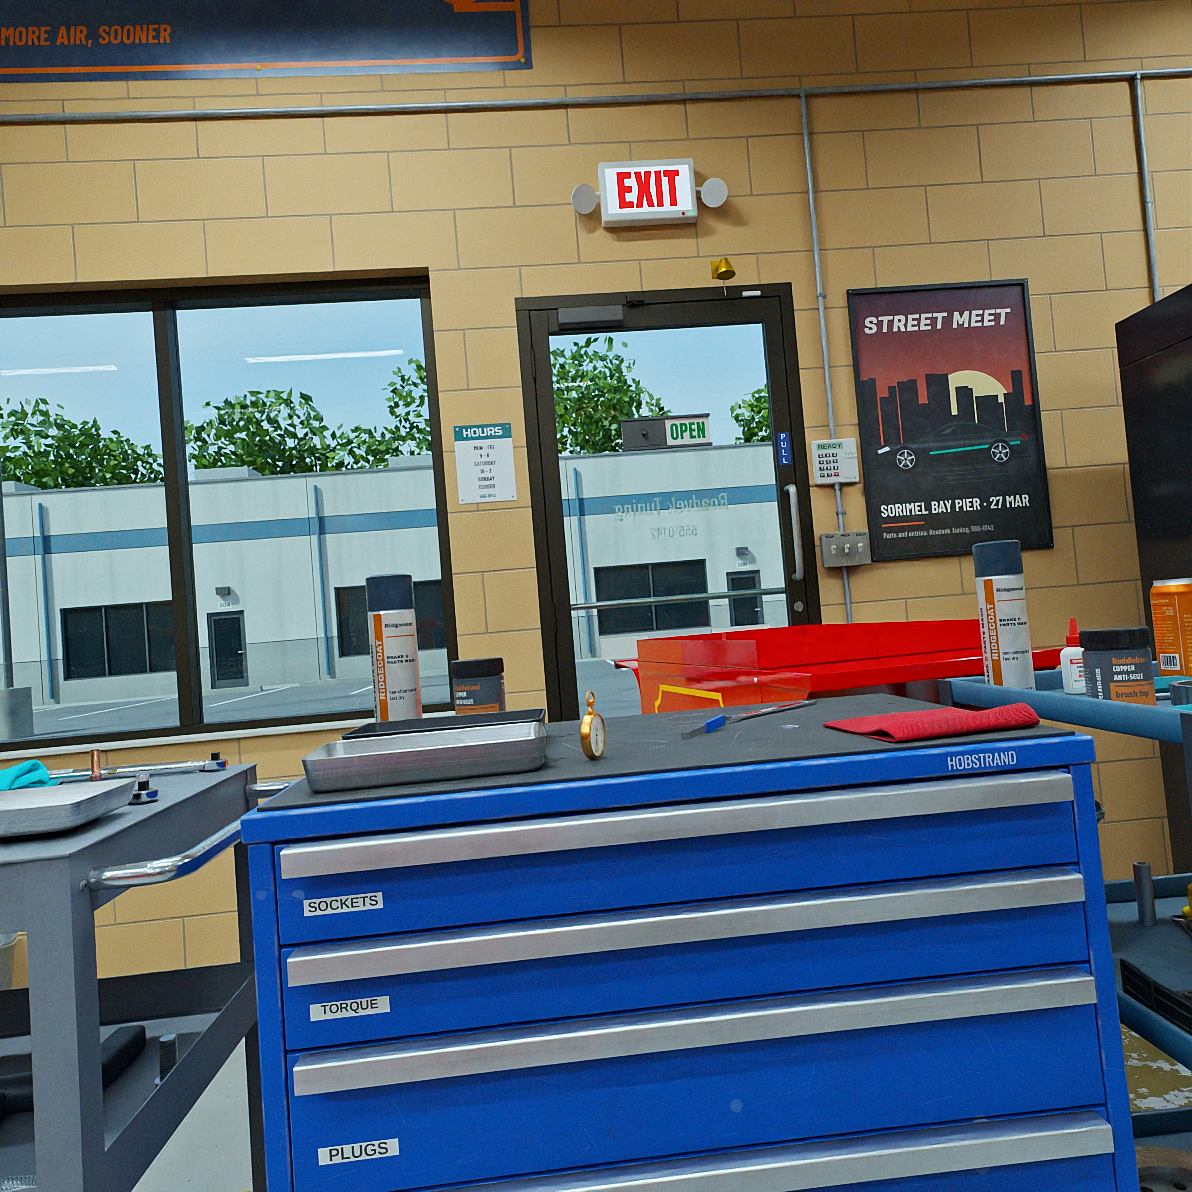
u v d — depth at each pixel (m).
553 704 2.866
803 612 2.938
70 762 2.757
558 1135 0.797
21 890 0.773
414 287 2.965
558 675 2.918
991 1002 0.803
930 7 3.059
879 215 3.015
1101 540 3.018
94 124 2.848
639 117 2.972
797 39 3.022
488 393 2.897
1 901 0.772
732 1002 0.813
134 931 2.748
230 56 2.881
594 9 2.978
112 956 2.740
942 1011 0.799
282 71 2.894
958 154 3.044
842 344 2.986
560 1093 0.799
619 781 0.811
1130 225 3.075
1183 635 1.280
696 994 0.811
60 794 0.954
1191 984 1.076
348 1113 0.785
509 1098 0.795
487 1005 0.798
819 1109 0.814
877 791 0.809
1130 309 3.062
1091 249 3.061
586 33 2.972
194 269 2.849
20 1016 1.233
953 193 3.036
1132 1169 0.831
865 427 2.975
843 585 2.950
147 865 0.812
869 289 2.987
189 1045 1.140
